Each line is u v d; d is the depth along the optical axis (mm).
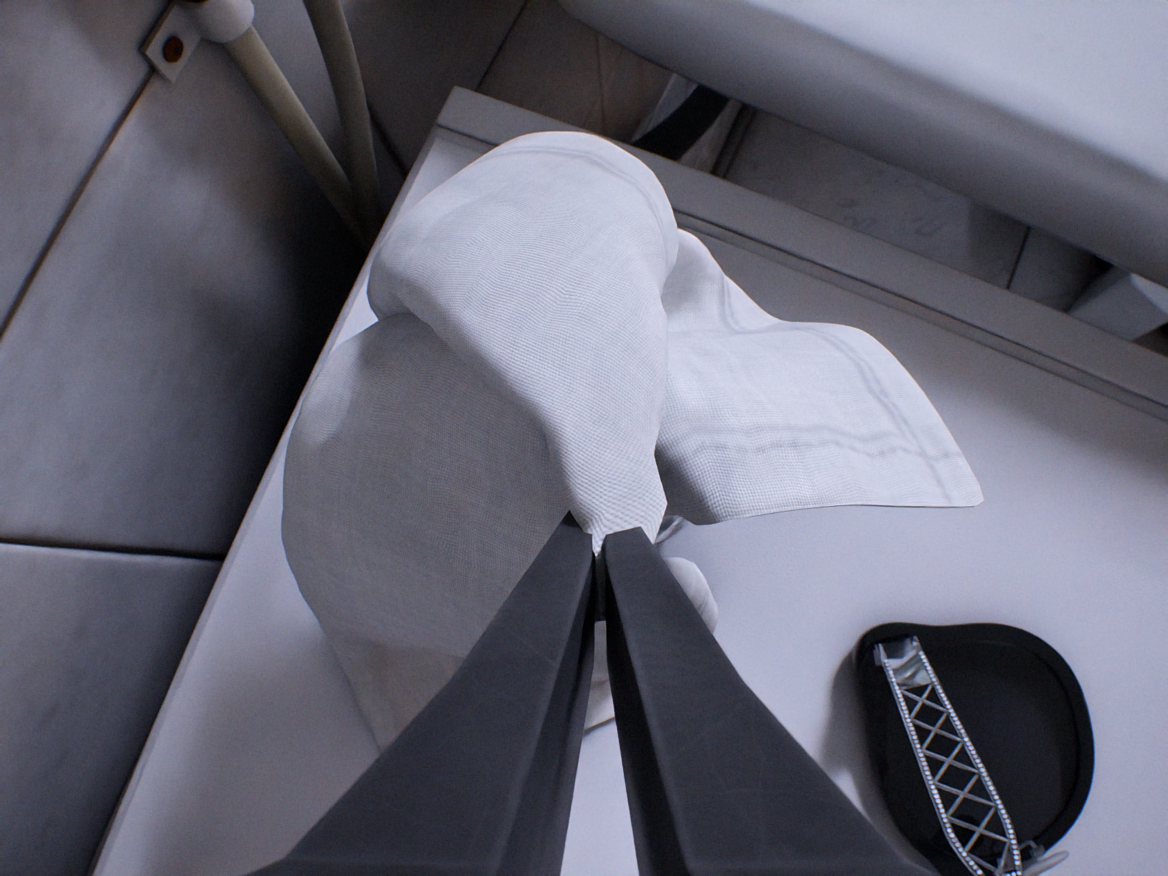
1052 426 214
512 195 135
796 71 205
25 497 191
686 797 68
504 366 110
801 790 68
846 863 62
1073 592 207
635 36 229
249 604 217
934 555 210
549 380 108
